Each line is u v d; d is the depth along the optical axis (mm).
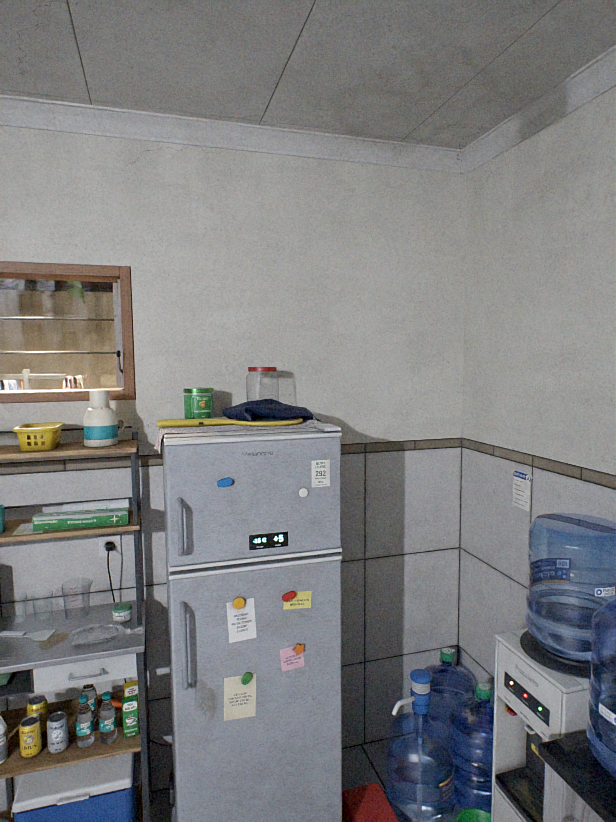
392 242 2386
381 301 2395
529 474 2119
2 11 1409
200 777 1671
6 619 1996
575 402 1877
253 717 1704
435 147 2325
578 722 1466
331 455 1703
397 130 2163
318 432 1712
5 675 1811
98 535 2136
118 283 2125
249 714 1699
